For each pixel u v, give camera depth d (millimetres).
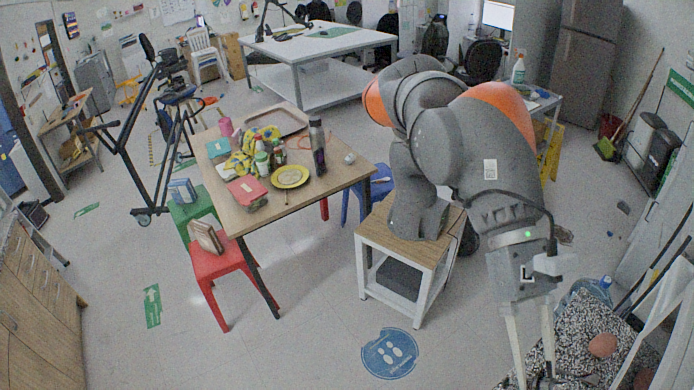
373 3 4309
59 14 3383
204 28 4370
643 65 2142
